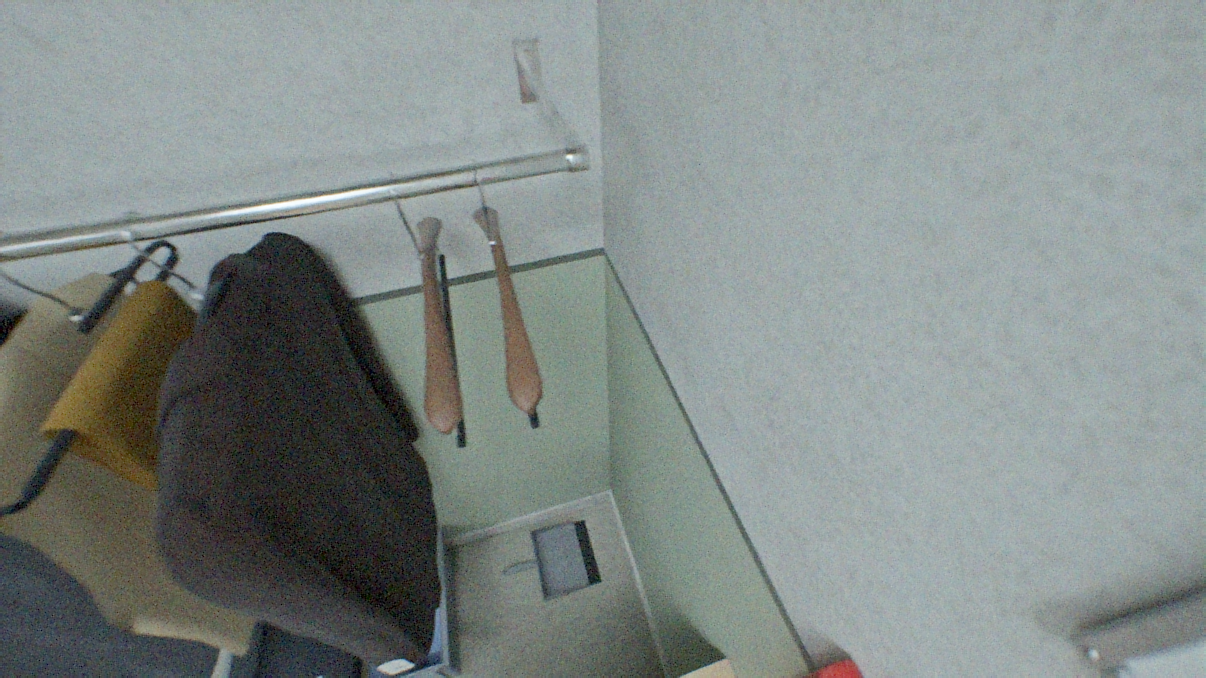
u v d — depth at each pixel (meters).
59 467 0.512
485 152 0.807
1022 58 0.198
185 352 0.478
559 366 1.264
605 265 1.048
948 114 0.231
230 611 0.716
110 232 0.445
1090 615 0.224
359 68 0.671
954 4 0.218
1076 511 0.218
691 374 0.673
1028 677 0.263
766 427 0.489
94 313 0.514
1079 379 0.204
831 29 0.289
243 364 0.513
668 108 0.542
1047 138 0.195
